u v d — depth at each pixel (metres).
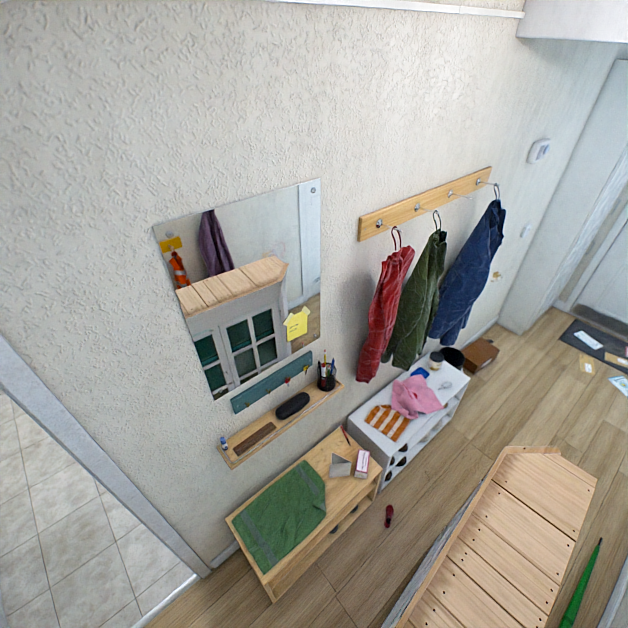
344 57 0.784
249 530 1.498
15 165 0.508
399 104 0.977
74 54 0.490
